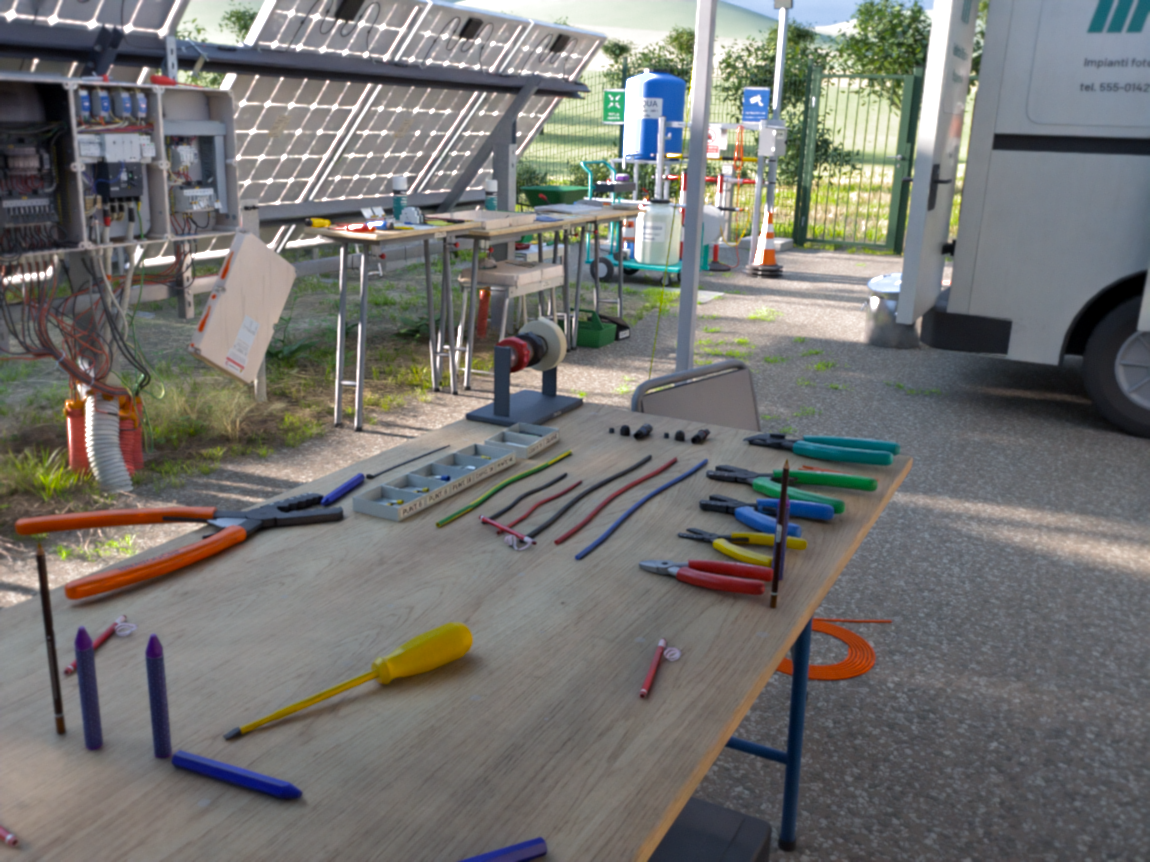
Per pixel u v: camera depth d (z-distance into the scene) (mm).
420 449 1710
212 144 4045
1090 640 2890
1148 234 4626
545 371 2014
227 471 4011
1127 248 4676
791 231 12714
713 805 1821
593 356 6182
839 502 1451
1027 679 2672
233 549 1297
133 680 994
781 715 2471
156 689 858
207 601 1158
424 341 6296
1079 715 2513
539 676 1025
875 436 4753
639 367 5942
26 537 3293
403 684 1002
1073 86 4635
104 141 3542
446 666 1038
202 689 982
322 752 892
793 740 1917
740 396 2428
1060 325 4874
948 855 2011
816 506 1443
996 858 2004
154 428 4320
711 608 1181
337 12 4690
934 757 2325
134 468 3999
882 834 2065
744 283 9256
